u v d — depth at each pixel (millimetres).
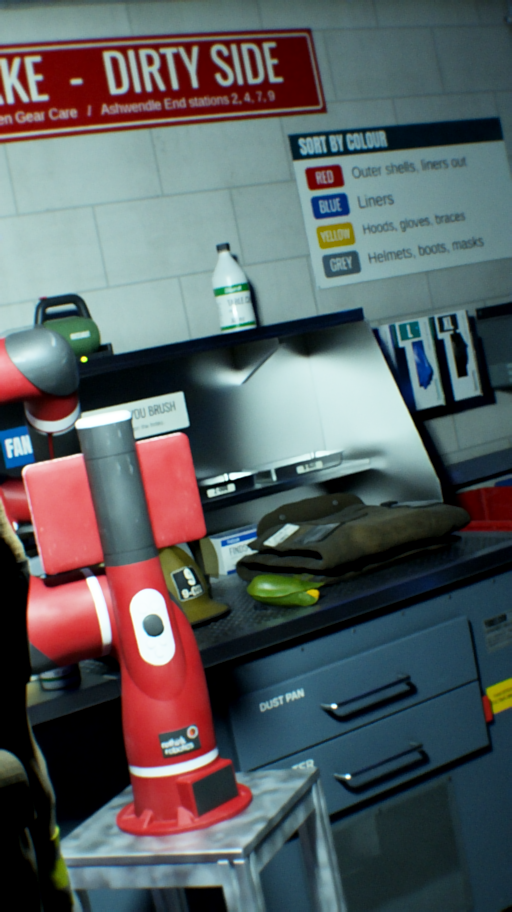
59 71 3412
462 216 4139
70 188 3425
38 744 2471
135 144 3531
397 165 4006
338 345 3643
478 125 4191
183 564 2914
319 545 3004
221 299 3456
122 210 3505
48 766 2480
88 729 2527
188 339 3601
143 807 2121
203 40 3651
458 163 4139
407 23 4053
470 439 4129
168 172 3583
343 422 3693
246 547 3477
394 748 2914
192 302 3612
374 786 2882
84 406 3380
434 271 4073
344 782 2839
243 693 2737
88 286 3446
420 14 4083
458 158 4140
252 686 2749
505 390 4215
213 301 3647
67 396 2290
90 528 2126
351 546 3009
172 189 3588
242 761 2704
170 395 3514
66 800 2497
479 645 3084
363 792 2865
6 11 3338
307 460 3547
